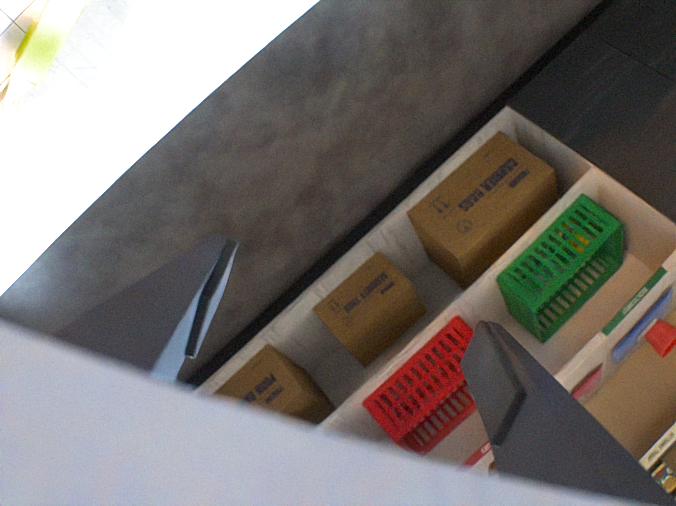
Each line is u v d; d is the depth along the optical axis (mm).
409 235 2306
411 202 2192
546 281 2090
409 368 1968
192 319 103
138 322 79
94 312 77
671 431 1650
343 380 2422
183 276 101
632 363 2059
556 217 2005
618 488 76
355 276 2227
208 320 112
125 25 416
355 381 2402
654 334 1932
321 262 2260
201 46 461
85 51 409
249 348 2154
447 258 2191
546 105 2126
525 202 2104
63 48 398
